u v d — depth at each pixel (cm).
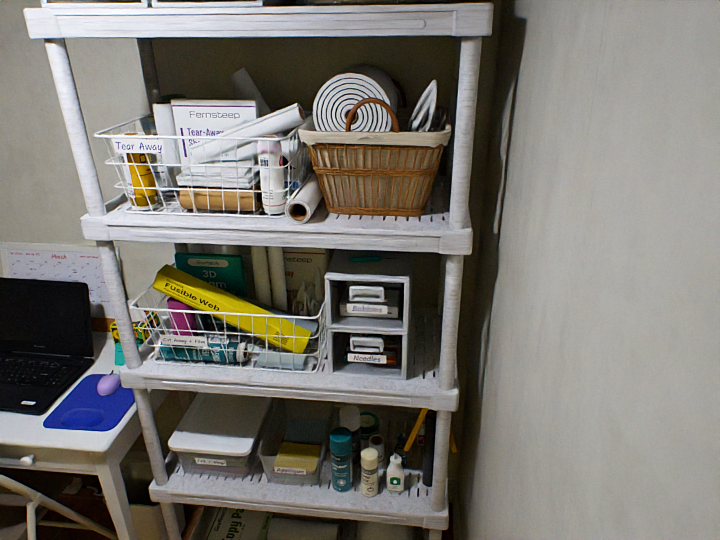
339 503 157.1
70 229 182.4
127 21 104.2
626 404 44.1
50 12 105.0
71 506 215.7
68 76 112.6
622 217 46.8
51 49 109.5
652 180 41.0
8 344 179.2
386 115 116.3
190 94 157.0
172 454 175.5
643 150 43.0
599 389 50.8
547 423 70.2
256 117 131.0
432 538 159.1
